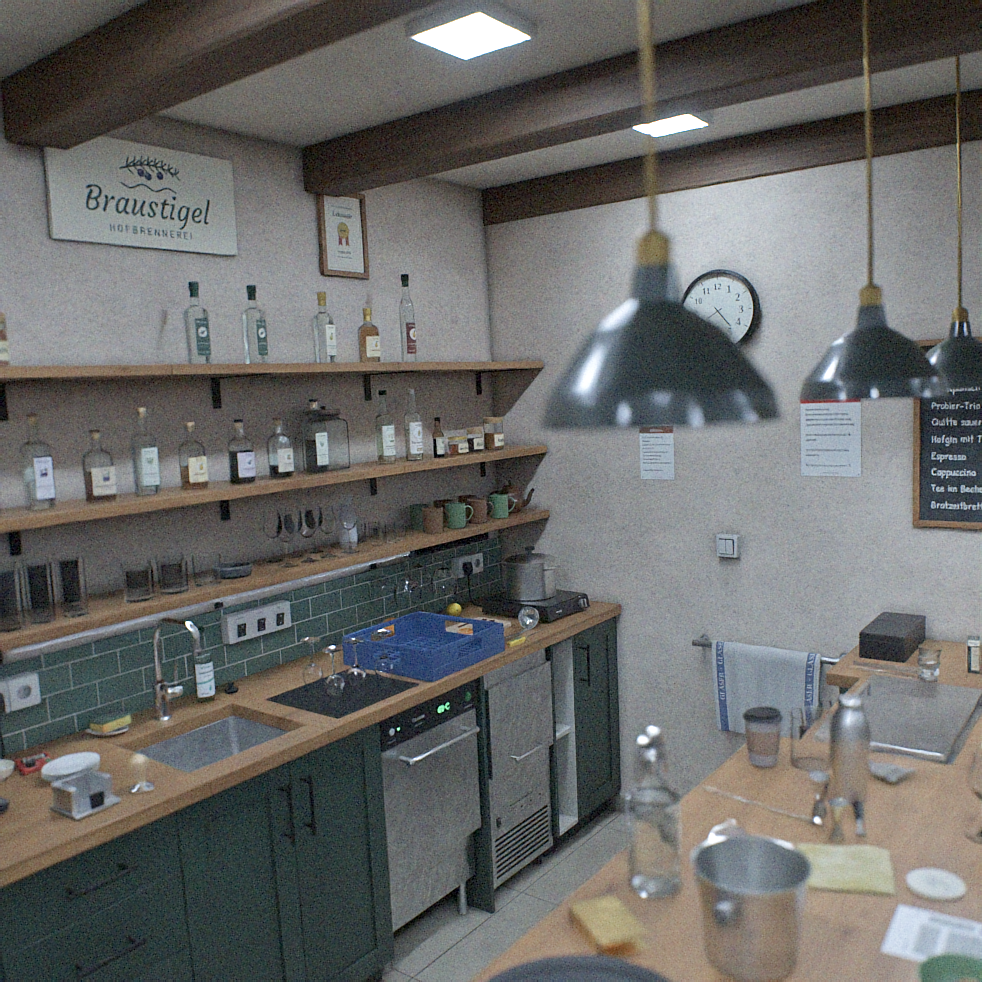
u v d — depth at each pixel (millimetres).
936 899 1551
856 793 1913
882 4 2009
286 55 1889
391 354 3567
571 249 3763
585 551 3893
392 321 3566
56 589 2524
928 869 1636
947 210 2903
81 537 2579
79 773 2115
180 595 2548
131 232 2651
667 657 3714
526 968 1405
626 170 3557
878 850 1710
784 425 3312
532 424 3982
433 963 2929
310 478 2888
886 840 1764
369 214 3447
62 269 2508
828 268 3152
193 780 2212
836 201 3109
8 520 2139
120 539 2676
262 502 3090
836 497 3229
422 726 2886
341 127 2956
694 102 2358
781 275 3254
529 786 3385
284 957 2444
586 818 3823
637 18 2170
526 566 3652
